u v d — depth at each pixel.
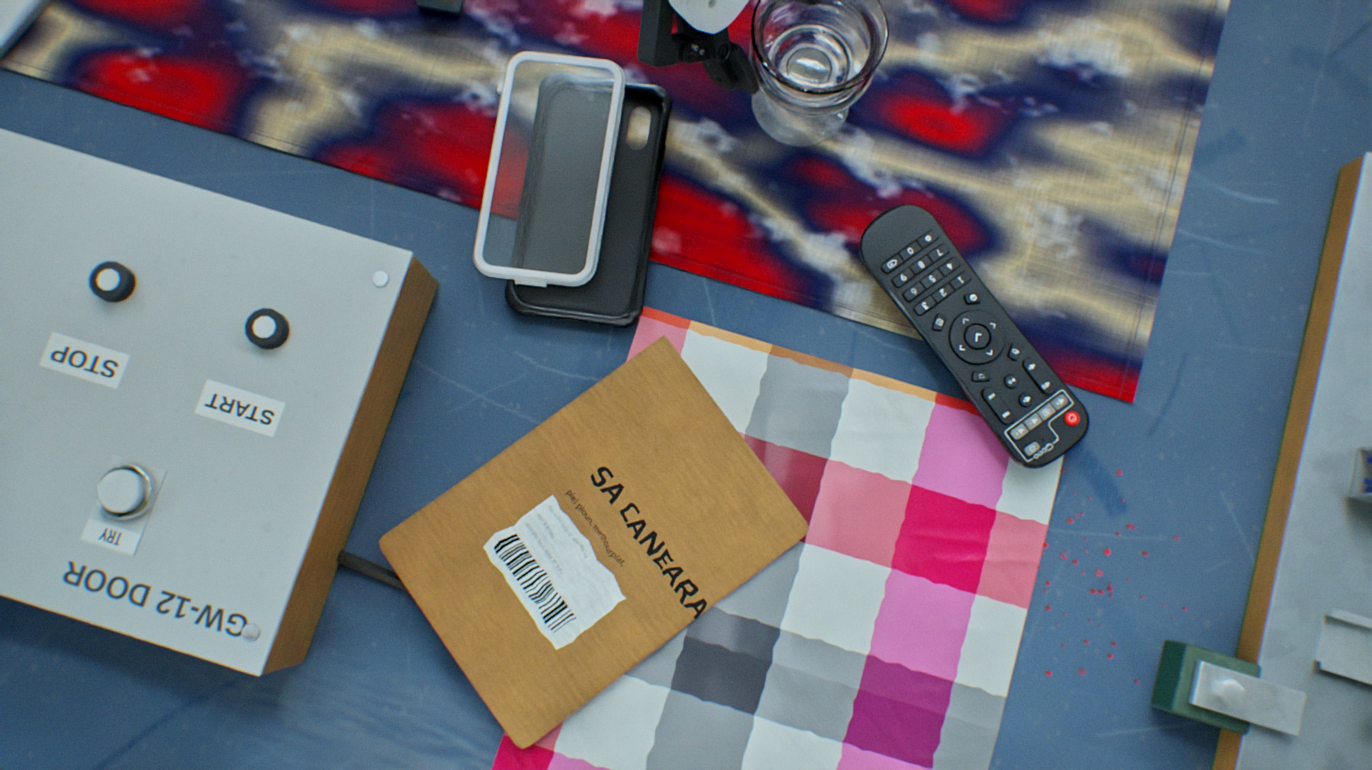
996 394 0.698
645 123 0.747
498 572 0.685
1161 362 0.727
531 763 0.676
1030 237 0.739
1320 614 0.672
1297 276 0.739
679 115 0.749
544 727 0.669
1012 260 0.736
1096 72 0.759
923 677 0.689
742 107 0.751
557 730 0.680
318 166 0.740
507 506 0.697
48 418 0.634
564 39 0.757
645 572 0.692
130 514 0.619
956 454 0.713
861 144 0.748
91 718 0.678
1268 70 0.763
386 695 0.683
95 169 0.659
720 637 0.690
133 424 0.634
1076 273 0.735
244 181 0.737
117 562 0.621
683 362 0.717
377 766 0.676
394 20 0.757
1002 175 0.746
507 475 0.702
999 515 0.707
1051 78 0.758
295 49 0.752
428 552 0.687
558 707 0.671
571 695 0.673
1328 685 0.665
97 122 0.743
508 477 0.701
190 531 0.624
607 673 0.678
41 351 0.640
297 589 0.631
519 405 0.715
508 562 0.687
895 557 0.701
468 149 0.742
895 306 0.729
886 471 0.710
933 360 0.725
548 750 0.678
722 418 0.711
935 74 0.757
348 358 0.643
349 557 0.688
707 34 0.633
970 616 0.696
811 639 0.691
